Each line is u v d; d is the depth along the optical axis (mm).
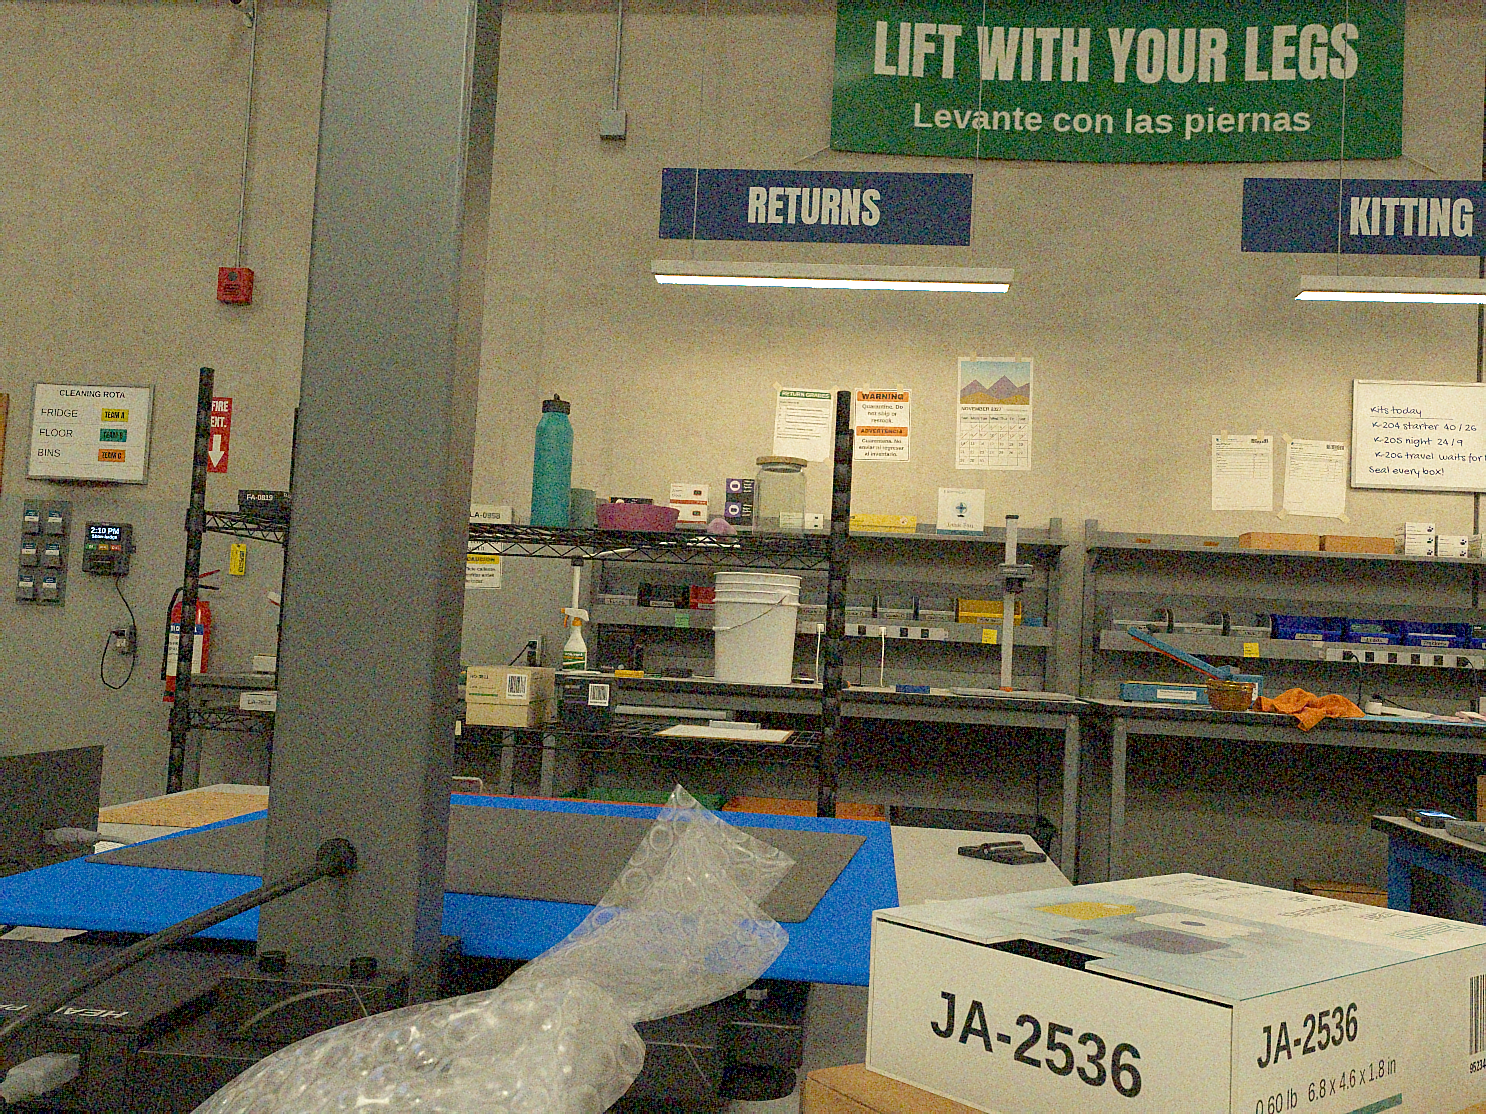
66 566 5632
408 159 550
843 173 5453
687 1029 547
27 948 594
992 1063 384
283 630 541
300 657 539
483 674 2533
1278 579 5196
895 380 5379
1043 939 394
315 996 503
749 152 5495
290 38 5704
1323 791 5130
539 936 607
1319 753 5140
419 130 551
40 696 5607
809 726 5318
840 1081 405
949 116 5417
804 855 871
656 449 5447
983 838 1467
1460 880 2976
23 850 911
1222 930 420
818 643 4983
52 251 5734
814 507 5374
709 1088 528
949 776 5256
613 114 5510
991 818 4978
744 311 5453
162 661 5571
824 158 5466
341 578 540
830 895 745
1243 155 5299
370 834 532
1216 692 4518
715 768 5339
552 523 2558
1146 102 5350
